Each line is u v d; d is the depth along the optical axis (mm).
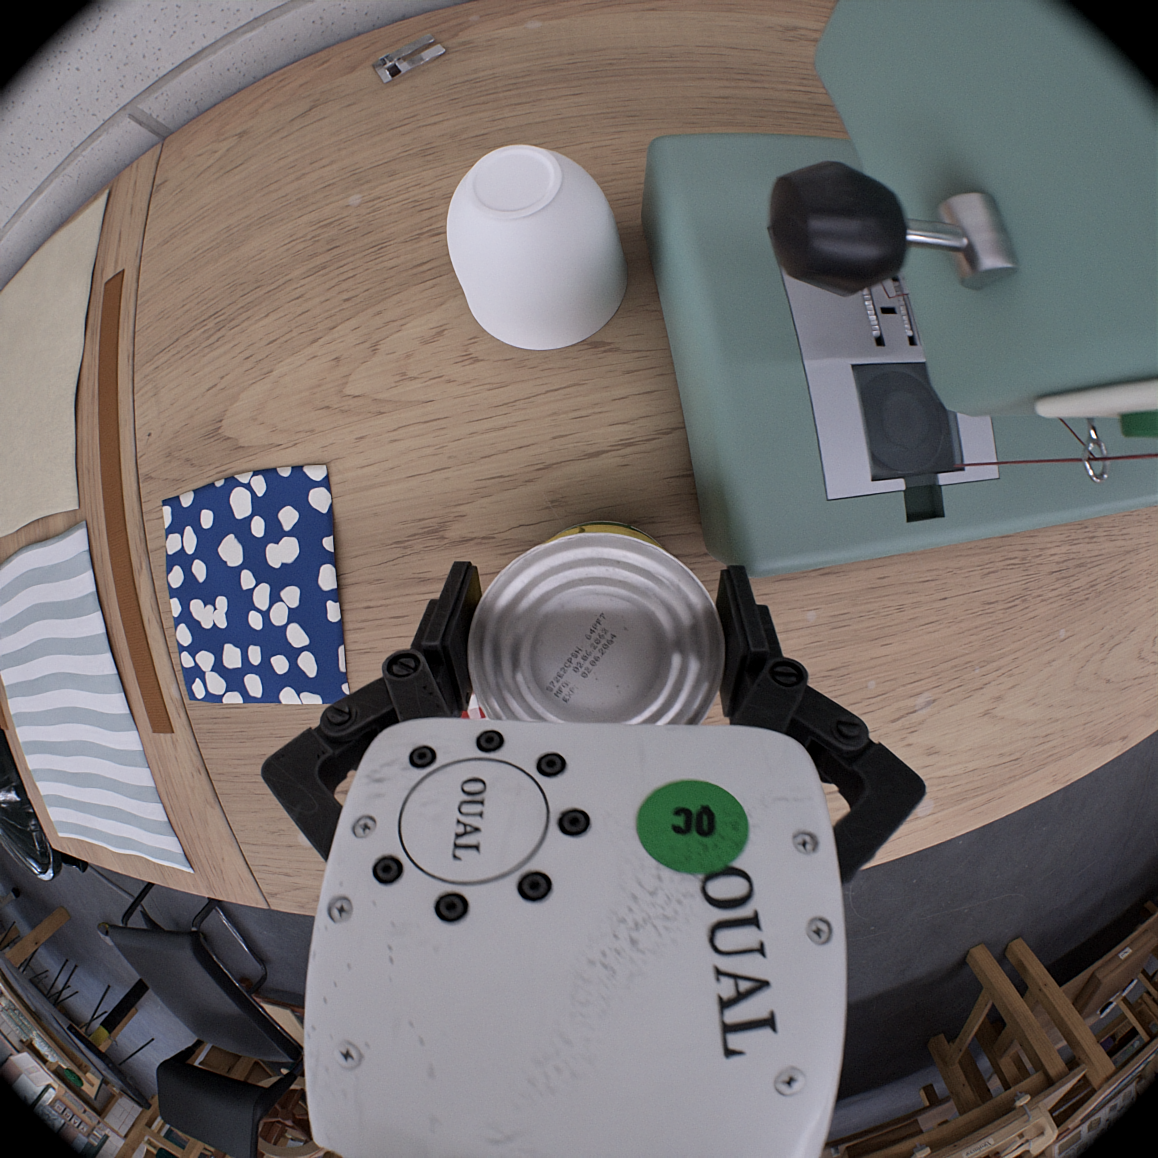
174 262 241
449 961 69
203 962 738
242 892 308
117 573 274
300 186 232
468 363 245
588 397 245
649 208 189
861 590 251
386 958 69
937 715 258
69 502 268
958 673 254
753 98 210
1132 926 1137
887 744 262
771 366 165
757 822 90
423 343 245
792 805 93
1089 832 1061
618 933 73
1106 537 234
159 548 270
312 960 69
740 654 138
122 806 304
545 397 246
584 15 203
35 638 288
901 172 71
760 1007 61
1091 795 1041
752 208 156
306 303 243
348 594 266
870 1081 1275
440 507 256
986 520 167
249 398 253
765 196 154
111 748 295
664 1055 56
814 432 167
